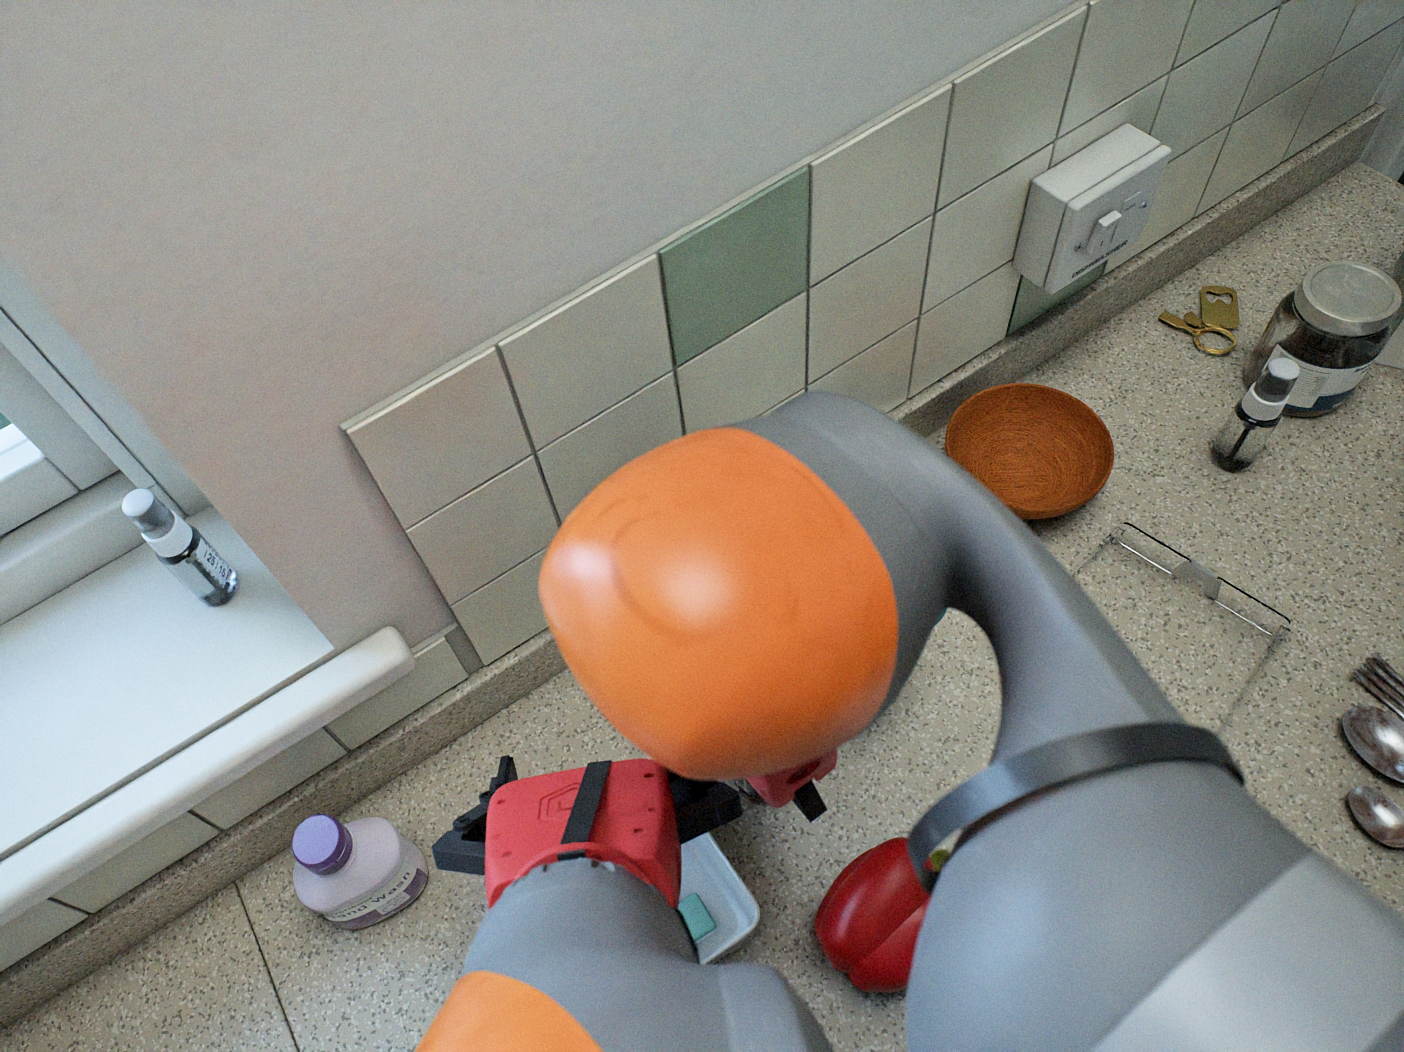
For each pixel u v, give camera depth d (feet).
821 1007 2.210
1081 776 0.957
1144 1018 0.813
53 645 2.370
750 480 1.205
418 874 2.433
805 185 1.964
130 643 2.335
